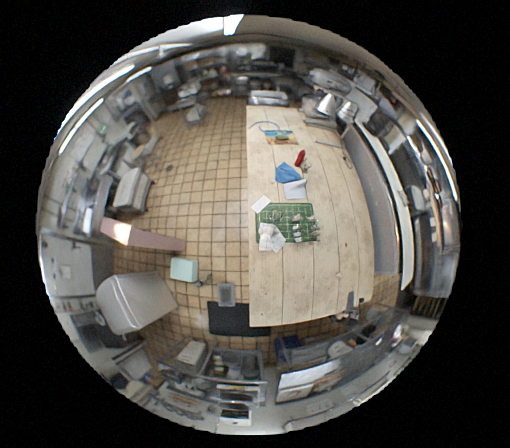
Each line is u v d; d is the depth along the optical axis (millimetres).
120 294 765
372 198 975
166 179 2040
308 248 881
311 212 934
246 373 900
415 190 952
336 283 812
